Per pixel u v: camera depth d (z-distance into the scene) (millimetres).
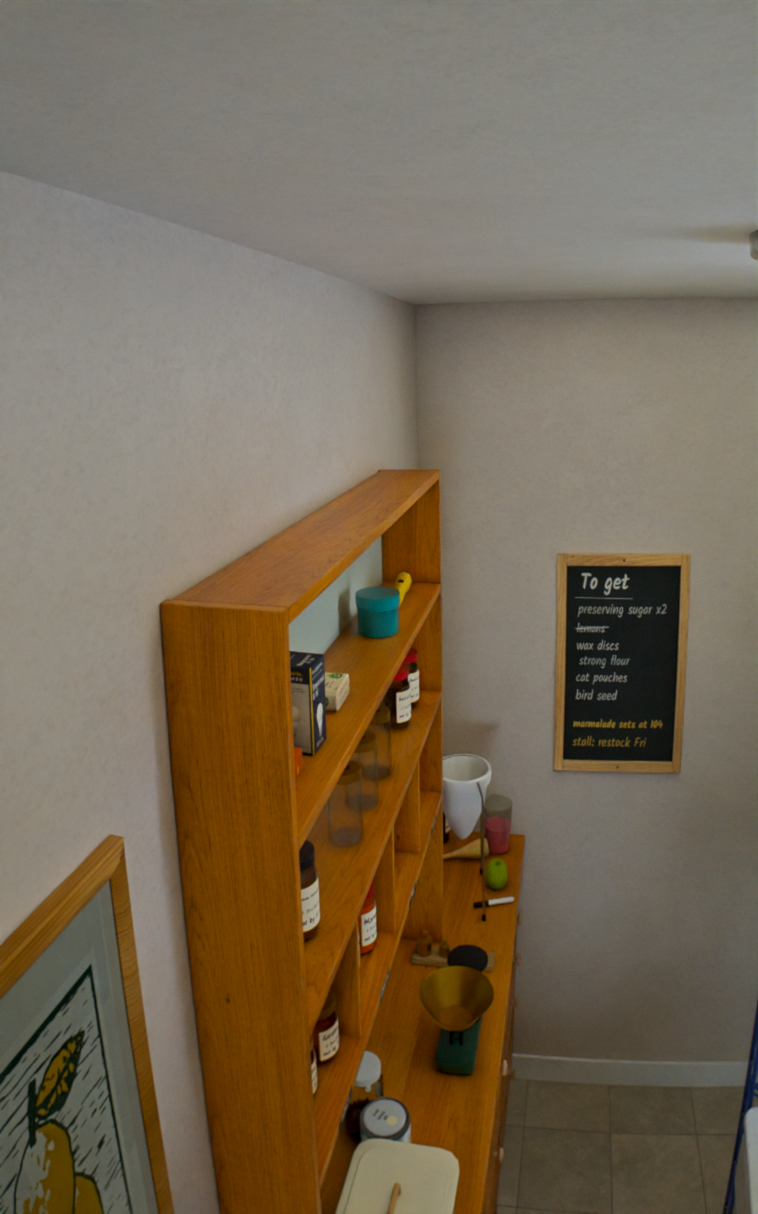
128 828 860
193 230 1046
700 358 2457
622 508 2551
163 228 963
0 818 642
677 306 2462
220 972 976
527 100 558
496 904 2324
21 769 677
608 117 594
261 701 928
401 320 2427
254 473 1267
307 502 1532
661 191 862
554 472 2595
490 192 884
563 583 2596
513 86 528
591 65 483
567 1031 2723
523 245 1308
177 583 1003
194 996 990
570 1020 2717
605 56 467
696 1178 2221
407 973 2043
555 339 2563
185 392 1029
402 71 498
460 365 2642
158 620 951
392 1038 1810
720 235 1164
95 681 809
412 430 2597
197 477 1064
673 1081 2624
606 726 2602
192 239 1044
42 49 412
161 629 958
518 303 2583
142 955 872
